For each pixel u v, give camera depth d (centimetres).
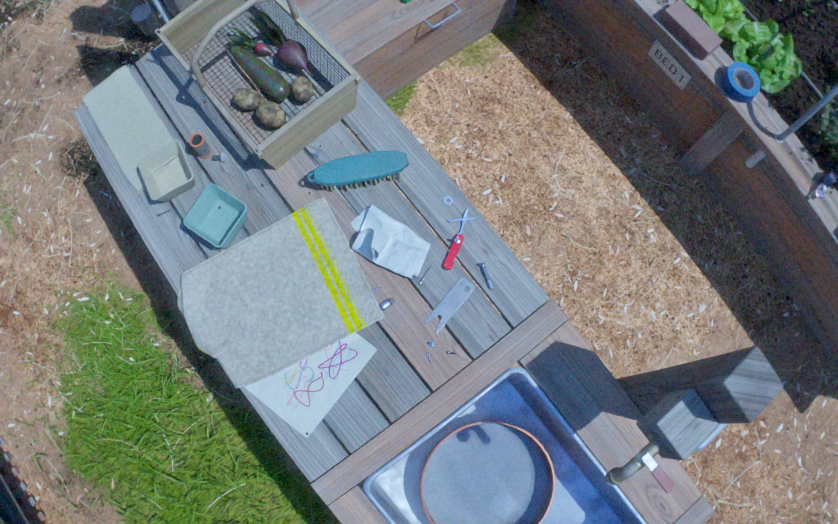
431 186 143.9
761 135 176.4
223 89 150.0
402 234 140.7
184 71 151.5
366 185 142.7
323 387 134.1
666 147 238.0
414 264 137.5
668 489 97.8
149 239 141.7
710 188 234.1
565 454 149.2
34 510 204.2
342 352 135.8
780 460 209.6
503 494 147.1
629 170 235.8
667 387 113.0
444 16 213.7
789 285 220.7
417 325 137.1
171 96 149.9
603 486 136.8
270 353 135.4
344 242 140.7
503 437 149.0
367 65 209.7
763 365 88.8
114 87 149.9
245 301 137.9
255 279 139.0
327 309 137.5
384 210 142.7
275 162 141.5
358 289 138.4
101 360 218.9
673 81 212.1
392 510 137.2
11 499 185.8
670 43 186.2
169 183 144.0
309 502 205.2
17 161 239.2
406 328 136.9
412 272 137.2
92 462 211.4
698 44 177.9
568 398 133.3
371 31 202.8
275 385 134.2
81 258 227.7
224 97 149.5
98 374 217.7
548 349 135.7
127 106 148.6
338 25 203.5
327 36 202.6
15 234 231.9
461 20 224.5
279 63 151.4
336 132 147.0
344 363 135.3
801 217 191.7
